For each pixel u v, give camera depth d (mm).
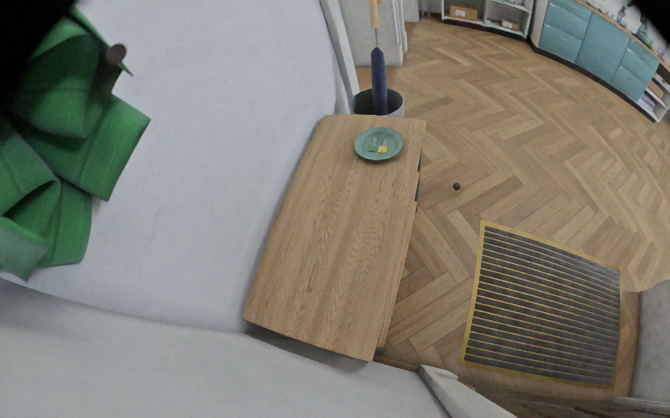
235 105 340
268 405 186
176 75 201
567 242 849
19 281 76
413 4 1336
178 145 268
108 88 85
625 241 758
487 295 880
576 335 751
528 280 857
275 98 432
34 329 63
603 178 856
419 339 898
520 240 900
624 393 599
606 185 844
